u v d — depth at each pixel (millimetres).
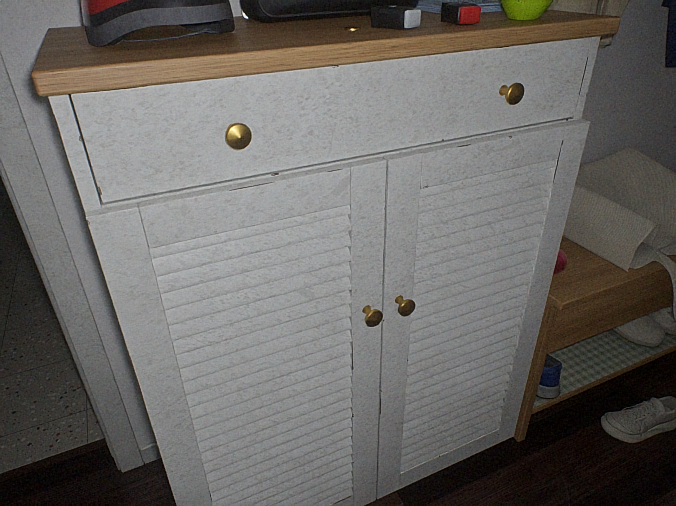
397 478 1062
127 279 592
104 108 514
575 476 1185
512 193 818
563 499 1136
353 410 891
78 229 915
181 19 532
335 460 941
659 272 1124
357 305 774
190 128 559
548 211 864
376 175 675
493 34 645
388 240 739
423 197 744
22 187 832
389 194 699
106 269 576
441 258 811
